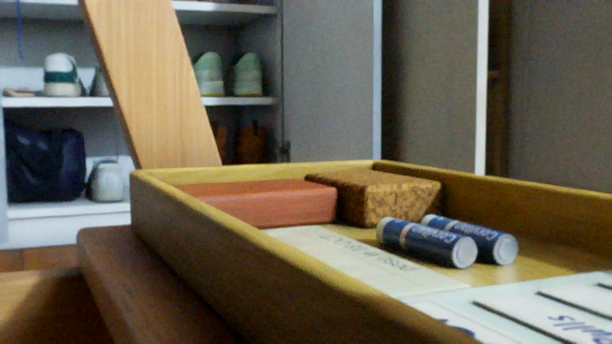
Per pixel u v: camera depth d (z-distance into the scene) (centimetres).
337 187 31.0
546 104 160.8
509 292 18.8
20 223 156.2
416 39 126.6
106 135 194.0
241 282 16.8
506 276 21.2
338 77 142.5
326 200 30.0
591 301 17.5
